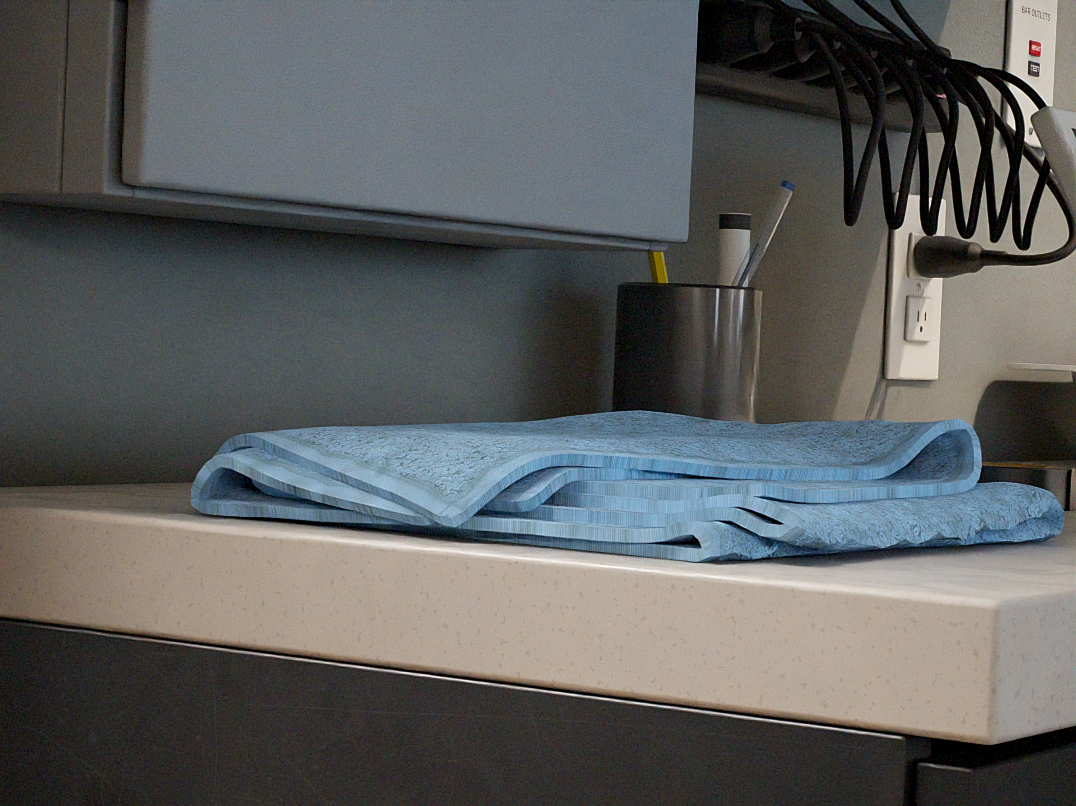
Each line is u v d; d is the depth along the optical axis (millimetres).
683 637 788
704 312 1307
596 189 1188
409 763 844
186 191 988
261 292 1172
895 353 1664
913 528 888
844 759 758
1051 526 985
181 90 962
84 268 1081
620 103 1200
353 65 1042
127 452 1107
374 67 1053
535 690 818
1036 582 798
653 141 1225
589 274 1385
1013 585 784
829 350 1602
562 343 1367
